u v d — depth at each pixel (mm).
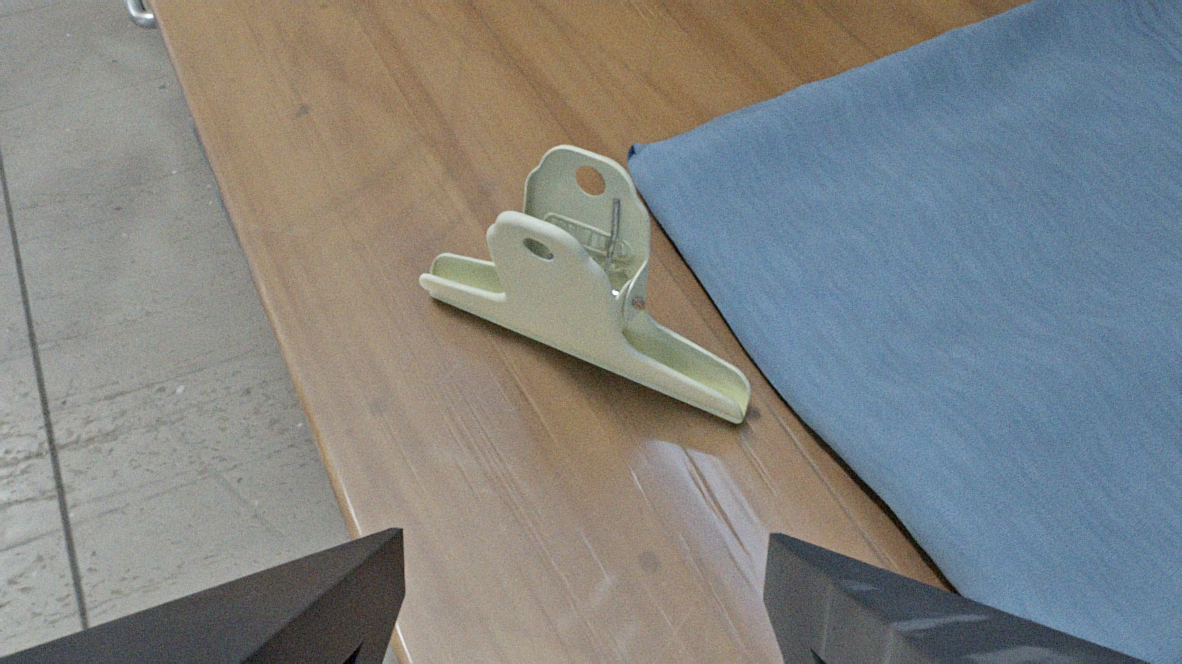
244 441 1326
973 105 299
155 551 1234
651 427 249
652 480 240
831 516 232
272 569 106
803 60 334
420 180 308
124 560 1228
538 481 241
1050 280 259
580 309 233
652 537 231
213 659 80
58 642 82
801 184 285
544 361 263
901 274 261
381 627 121
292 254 291
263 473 1295
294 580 103
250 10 368
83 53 1874
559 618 220
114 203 1619
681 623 218
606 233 237
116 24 1926
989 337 246
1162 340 237
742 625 217
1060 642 87
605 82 332
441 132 321
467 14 360
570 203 237
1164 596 204
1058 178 277
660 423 250
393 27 357
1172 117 292
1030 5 332
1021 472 217
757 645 214
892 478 221
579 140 315
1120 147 286
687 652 214
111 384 1395
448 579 227
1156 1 325
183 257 1538
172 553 1231
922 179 276
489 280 268
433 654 216
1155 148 285
